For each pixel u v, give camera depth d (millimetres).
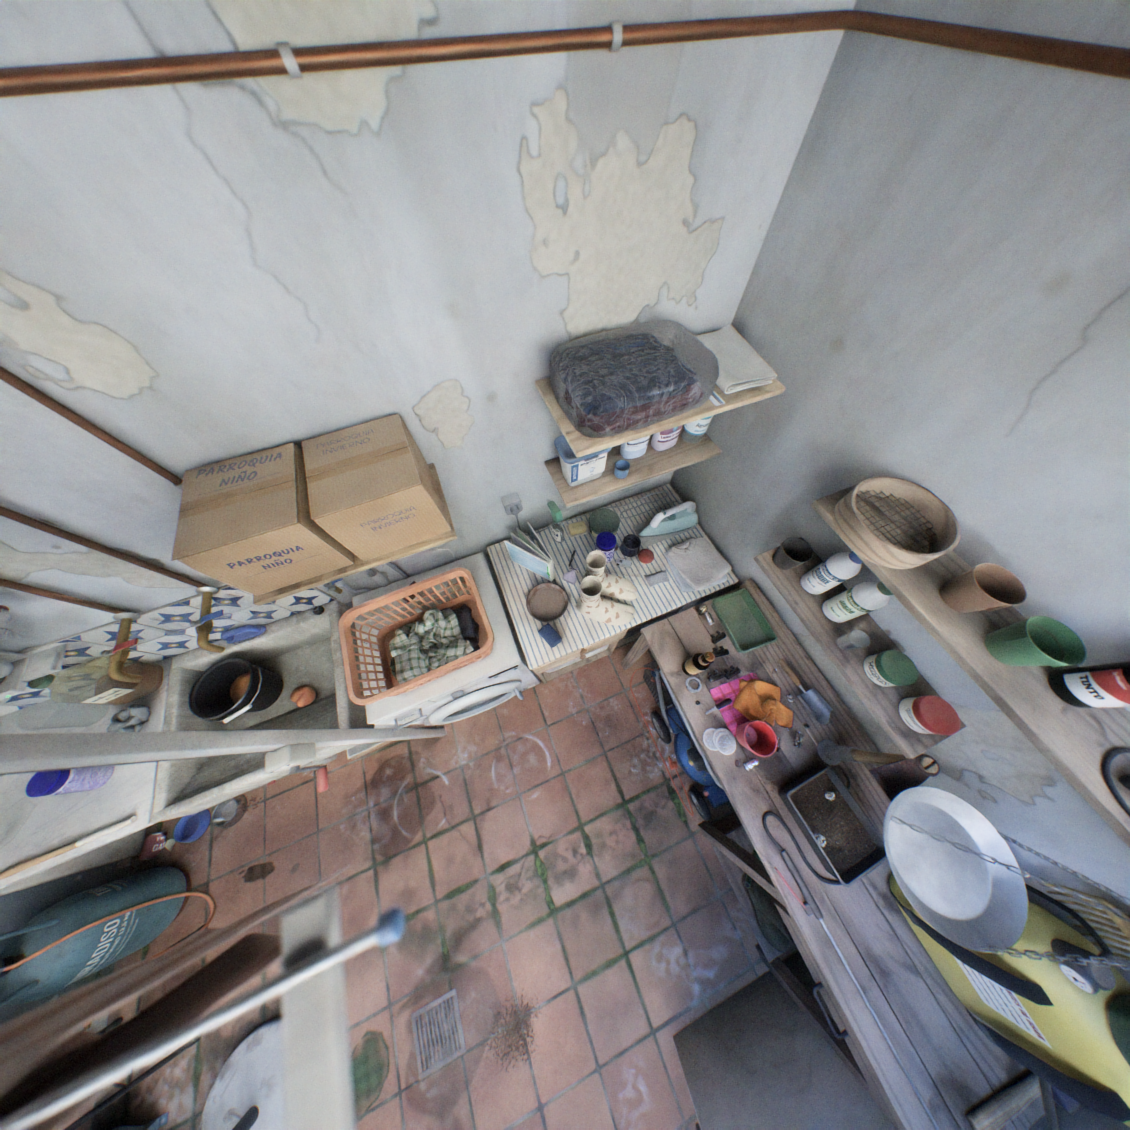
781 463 1056
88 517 789
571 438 833
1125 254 443
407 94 485
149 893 1471
